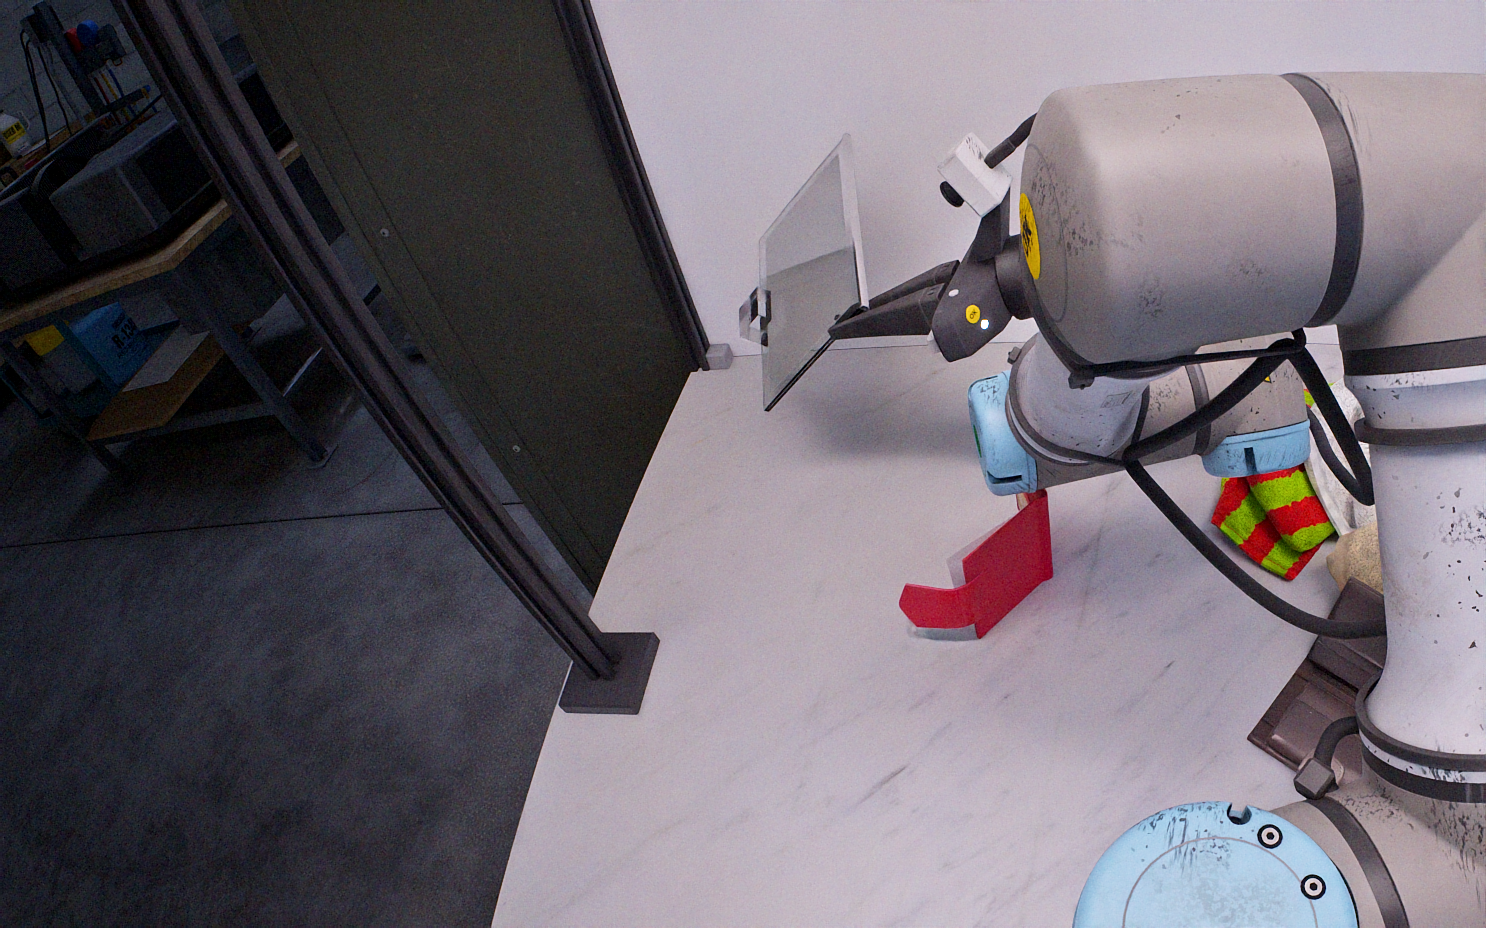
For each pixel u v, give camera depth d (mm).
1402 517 250
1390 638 277
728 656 524
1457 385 219
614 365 759
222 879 1133
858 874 442
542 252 643
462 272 644
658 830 450
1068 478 417
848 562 573
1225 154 181
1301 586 569
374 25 445
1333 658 515
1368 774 288
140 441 1937
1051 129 185
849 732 495
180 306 1559
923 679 518
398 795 1287
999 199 403
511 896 417
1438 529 241
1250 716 508
